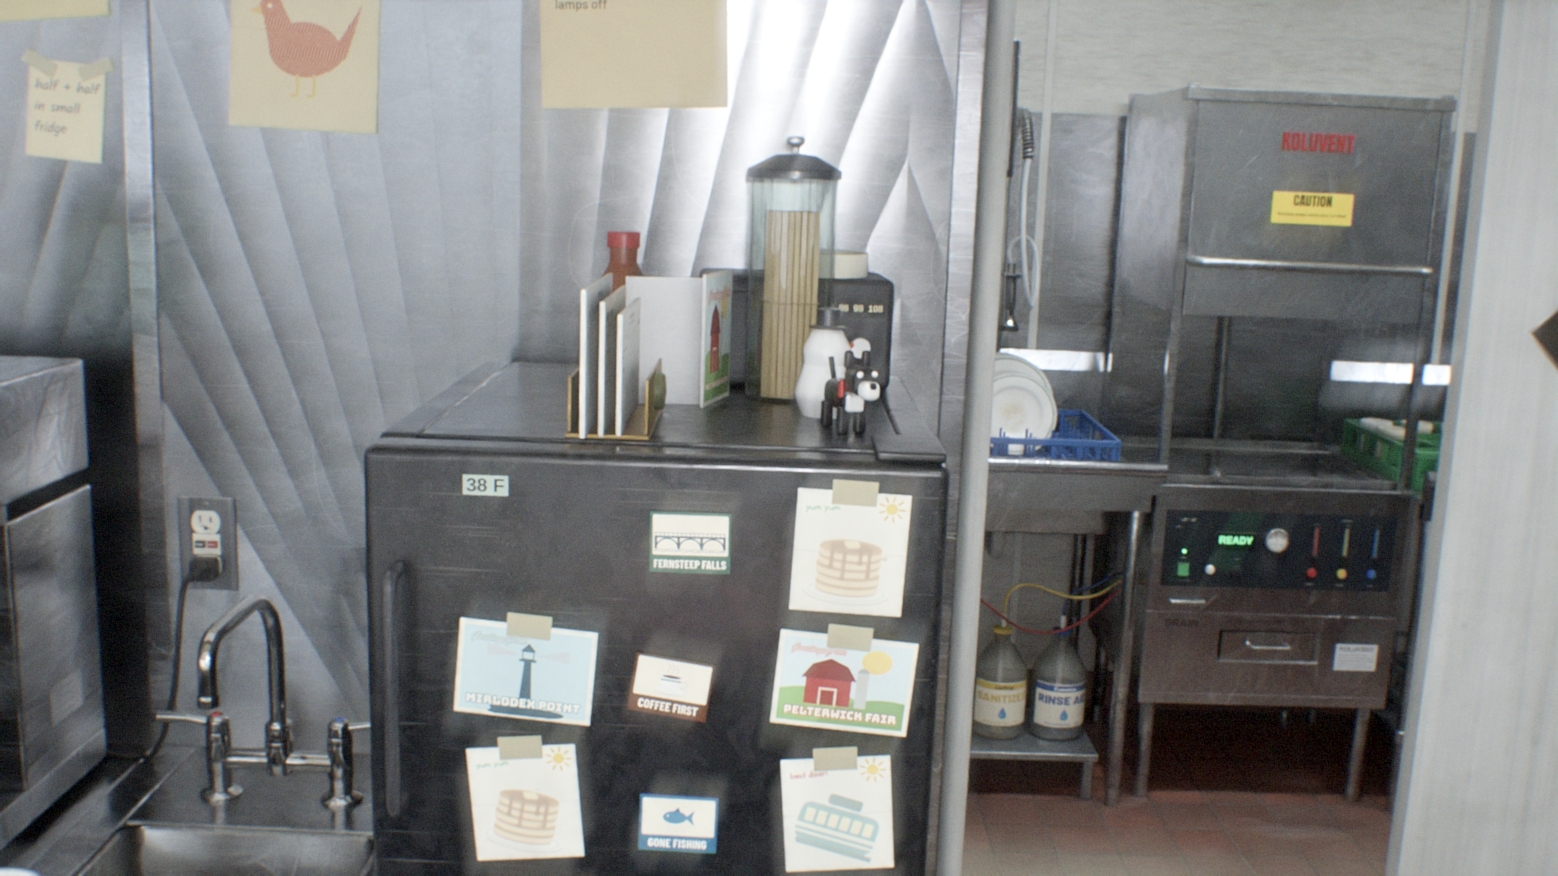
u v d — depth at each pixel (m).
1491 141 1.711
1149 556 3.788
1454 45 4.208
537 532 1.183
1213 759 4.206
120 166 1.677
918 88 1.659
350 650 1.787
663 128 1.669
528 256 1.696
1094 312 4.358
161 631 1.777
